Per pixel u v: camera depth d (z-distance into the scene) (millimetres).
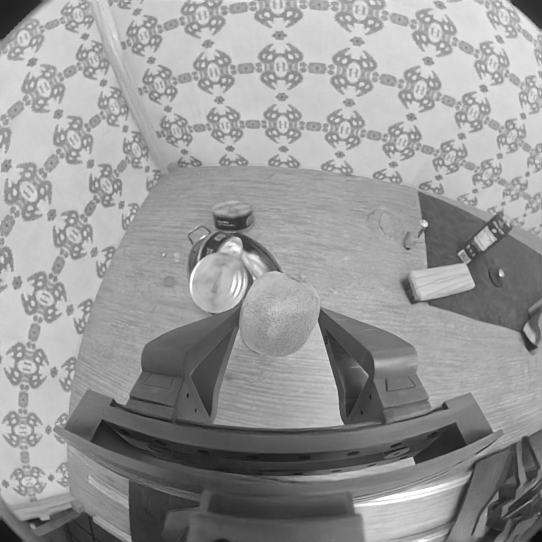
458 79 204
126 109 358
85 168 314
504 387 270
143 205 536
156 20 169
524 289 359
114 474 239
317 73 306
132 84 311
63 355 310
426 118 326
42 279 261
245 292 276
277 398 322
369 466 60
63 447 237
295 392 325
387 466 251
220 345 117
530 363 274
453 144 354
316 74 309
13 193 160
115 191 427
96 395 55
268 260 418
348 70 285
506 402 252
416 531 157
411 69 236
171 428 51
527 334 280
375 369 66
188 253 412
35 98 114
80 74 176
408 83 268
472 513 124
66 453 238
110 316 394
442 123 319
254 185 534
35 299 245
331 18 183
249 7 173
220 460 60
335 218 474
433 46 165
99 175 361
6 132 93
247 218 423
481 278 386
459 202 501
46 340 268
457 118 289
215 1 153
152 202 537
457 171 417
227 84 349
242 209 428
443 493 194
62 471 197
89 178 335
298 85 340
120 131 373
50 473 159
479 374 297
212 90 363
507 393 261
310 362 345
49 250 272
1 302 163
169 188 558
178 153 548
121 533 151
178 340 79
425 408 53
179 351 71
